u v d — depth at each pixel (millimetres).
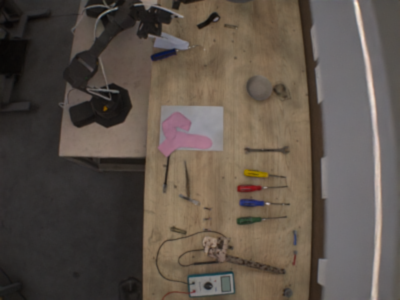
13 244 2118
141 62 1610
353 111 293
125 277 2092
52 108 2274
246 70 1405
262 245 1291
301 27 1443
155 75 1402
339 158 299
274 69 1406
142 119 1564
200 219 1308
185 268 1277
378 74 267
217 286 1229
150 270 1276
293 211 1311
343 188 293
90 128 1558
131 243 2128
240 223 1281
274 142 1356
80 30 1644
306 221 1305
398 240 232
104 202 2170
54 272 2091
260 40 1429
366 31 283
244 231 1300
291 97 1386
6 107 2227
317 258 1215
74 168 2206
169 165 1341
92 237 2133
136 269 2101
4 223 2141
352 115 294
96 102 1493
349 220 284
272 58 1415
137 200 2173
